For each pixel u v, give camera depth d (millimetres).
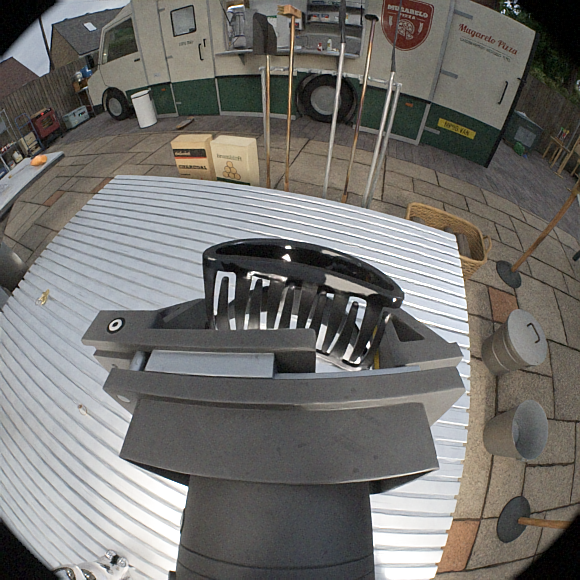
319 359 452
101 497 277
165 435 52
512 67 1363
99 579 133
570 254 1719
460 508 726
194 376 62
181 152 1631
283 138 2601
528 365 844
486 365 1121
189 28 2795
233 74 2609
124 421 362
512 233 1806
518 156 3250
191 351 71
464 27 1304
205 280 101
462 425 363
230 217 659
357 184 2052
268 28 889
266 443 51
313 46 3394
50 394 368
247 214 664
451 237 632
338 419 54
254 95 2824
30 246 1706
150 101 2928
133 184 793
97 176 2341
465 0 1026
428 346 92
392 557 235
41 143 3368
